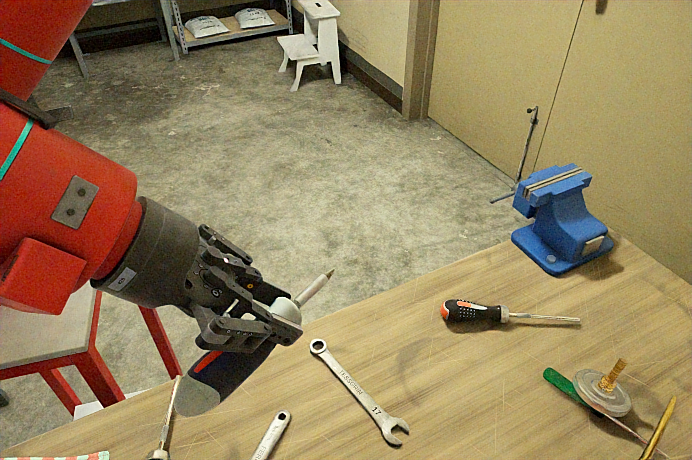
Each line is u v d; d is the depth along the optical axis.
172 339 1.884
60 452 0.682
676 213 1.867
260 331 0.383
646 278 0.918
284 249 2.253
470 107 2.752
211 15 4.135
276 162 2.788
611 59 1.905
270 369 0.778
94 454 0.676
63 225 0.294
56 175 0.292
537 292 0.895
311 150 2.879
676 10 1.642
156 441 0.693
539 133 2.355
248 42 4.147
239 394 0.746
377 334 0.827
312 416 0.719
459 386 0.754
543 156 2.379
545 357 0.791
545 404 0.731
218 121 3.144
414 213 2.440
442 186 2.606
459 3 2.565
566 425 0.706
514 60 2.350
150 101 3.357
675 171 1.819
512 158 2.578
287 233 2.335
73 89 3.503
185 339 1.883
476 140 2.796
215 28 3.991
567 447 0.682
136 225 0.340
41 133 0.298
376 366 0.781
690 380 0.759
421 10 2.688
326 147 2.903
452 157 2.813
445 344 0.811
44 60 0.353
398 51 2.996
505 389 0.749
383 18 3.029
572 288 0.901
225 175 2.696
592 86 2.017
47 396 1.708
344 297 2.035
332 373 0.772
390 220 2.401
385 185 2.616
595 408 0.695
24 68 0.341
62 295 0.289
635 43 1.801
